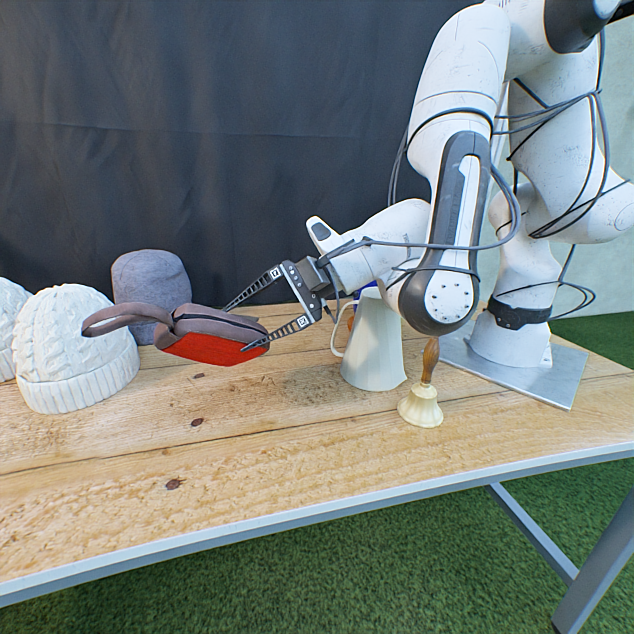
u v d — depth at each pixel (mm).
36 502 413
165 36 728
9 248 829
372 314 585
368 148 936
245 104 823
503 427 534
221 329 451
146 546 366
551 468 518
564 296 2768
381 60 850
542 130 510
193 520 387
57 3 677
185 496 416
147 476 444
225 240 944
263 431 524
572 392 610
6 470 458
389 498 454
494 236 1496
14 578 340
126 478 441
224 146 844
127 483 434
